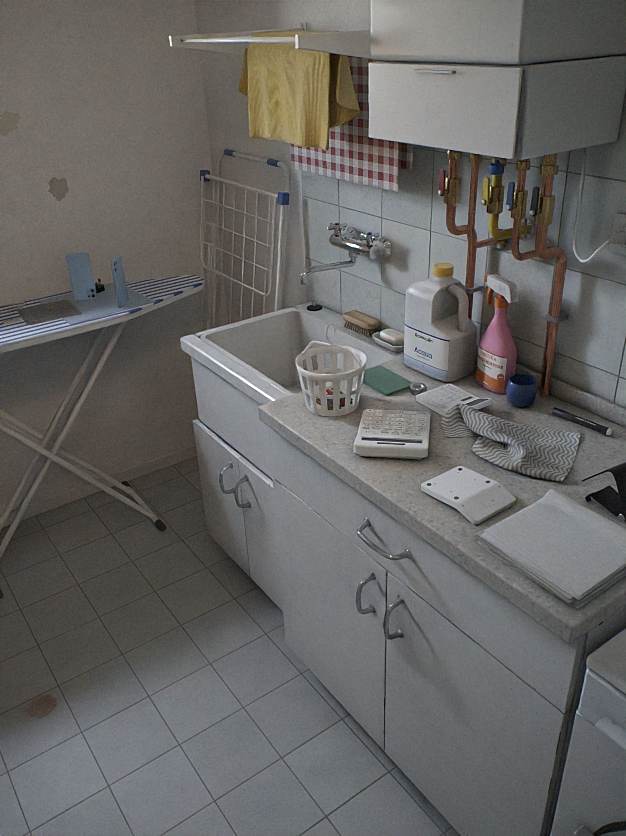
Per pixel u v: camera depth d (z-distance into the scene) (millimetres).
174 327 2943
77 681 2151
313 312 2358
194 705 2061
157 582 2520
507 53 1190
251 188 2456
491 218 1559
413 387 1731
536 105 1229
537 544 1206
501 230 1599
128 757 1922
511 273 1717
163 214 2731
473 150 1312
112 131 2508
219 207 2823
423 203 1885
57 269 2579
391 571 1495
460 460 1476
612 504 1308
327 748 1925
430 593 1400
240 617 2358
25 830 1757
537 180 1576
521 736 1301
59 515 2886
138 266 2753
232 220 2770
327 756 1904
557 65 1222
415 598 1451
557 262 1548
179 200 2747
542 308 1673
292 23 2106
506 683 1289
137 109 2529
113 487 3047
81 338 2730
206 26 2492
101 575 2562
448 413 1601
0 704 2088
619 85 1334
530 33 1159
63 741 1973
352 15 1894
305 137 1753
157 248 2770
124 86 2475
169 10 2465
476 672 1355
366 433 1549
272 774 1864
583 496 1353
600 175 1450
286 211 2380
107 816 1781
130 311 2374
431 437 1560
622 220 1431
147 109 2549
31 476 2827
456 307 1779
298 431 1603
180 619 2360
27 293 2551
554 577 1133
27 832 1753
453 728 1487
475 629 1315
